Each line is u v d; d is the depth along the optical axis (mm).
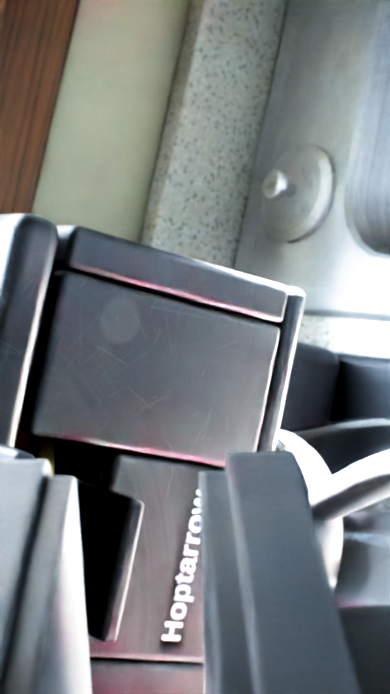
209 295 393
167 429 388
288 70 818
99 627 350
